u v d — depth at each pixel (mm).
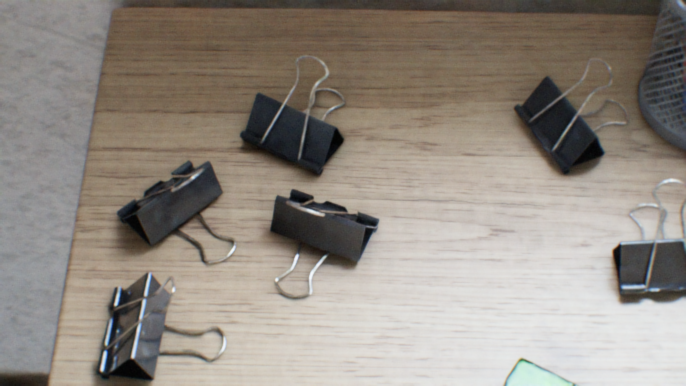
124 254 736
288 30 838
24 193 1049
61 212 1067
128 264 732
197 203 746
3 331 1209
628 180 767
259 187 764
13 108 970
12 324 1199
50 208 1063
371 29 839
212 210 754
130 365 688
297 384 687
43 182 1037
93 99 961
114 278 726
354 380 688
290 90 808
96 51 922
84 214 752
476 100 803
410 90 808
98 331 706
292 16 846
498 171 771
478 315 712
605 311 713
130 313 693
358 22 843
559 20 844
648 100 800
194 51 828
